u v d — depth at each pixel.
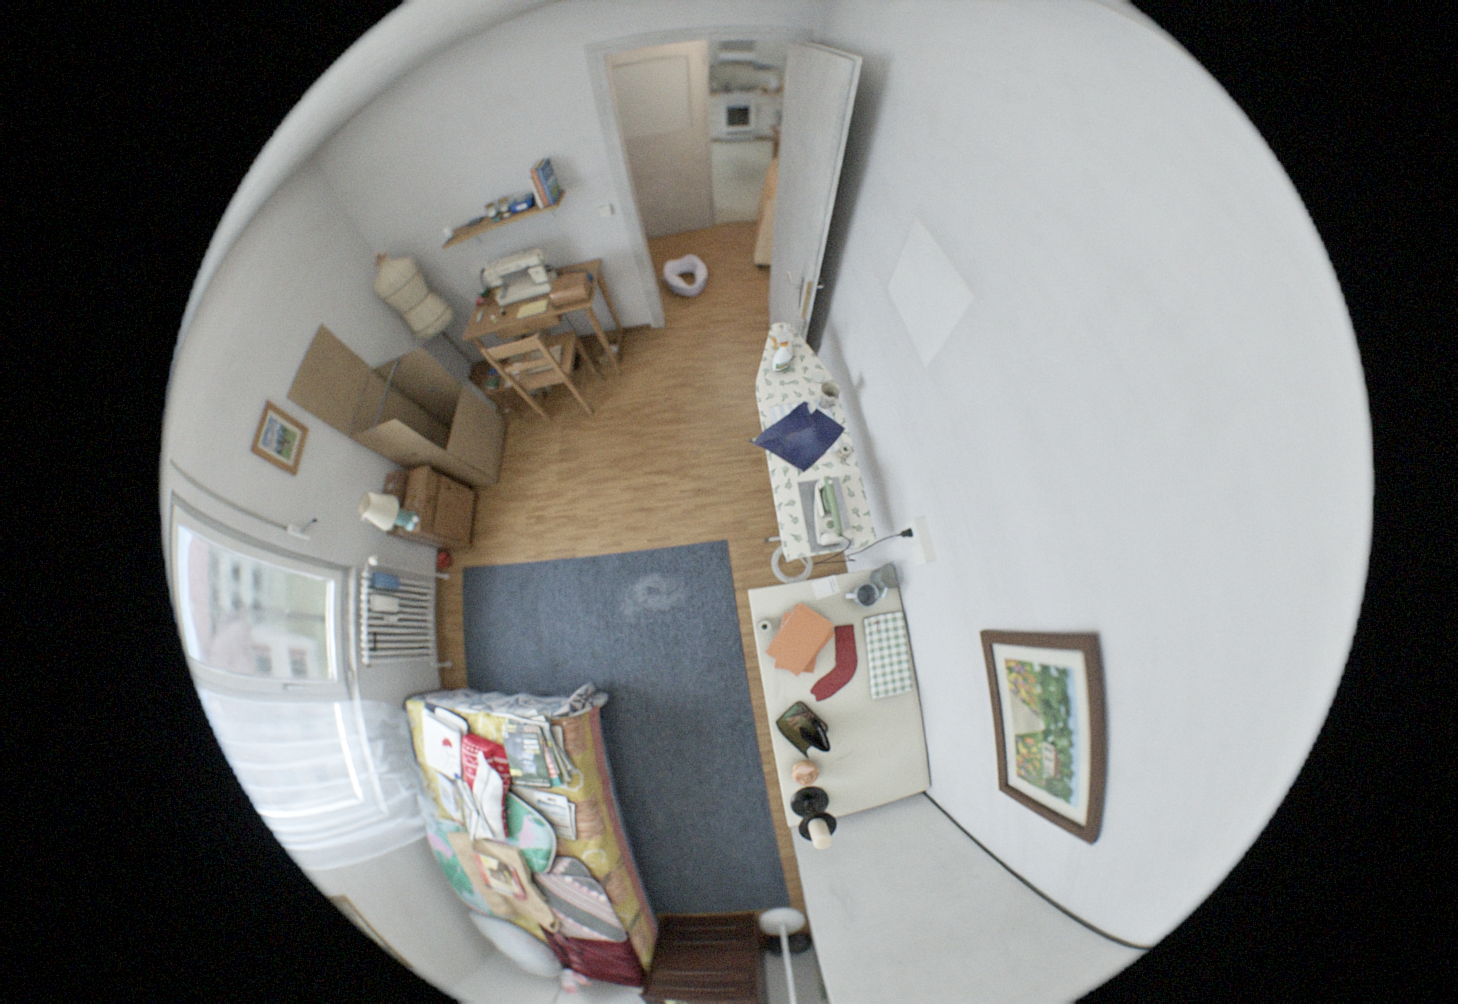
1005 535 0.713
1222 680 0.178
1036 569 0.616
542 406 2.372
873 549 1.582
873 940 0.389
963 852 0.648
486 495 2.110
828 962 0.336
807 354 1.558
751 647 1.898
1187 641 0.261
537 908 0.719
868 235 1.099
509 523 2.055
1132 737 0.316
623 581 1.981
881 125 0.770
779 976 0.786
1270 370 0.121
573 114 1.017
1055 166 0.339
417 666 1.438
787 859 1.423
